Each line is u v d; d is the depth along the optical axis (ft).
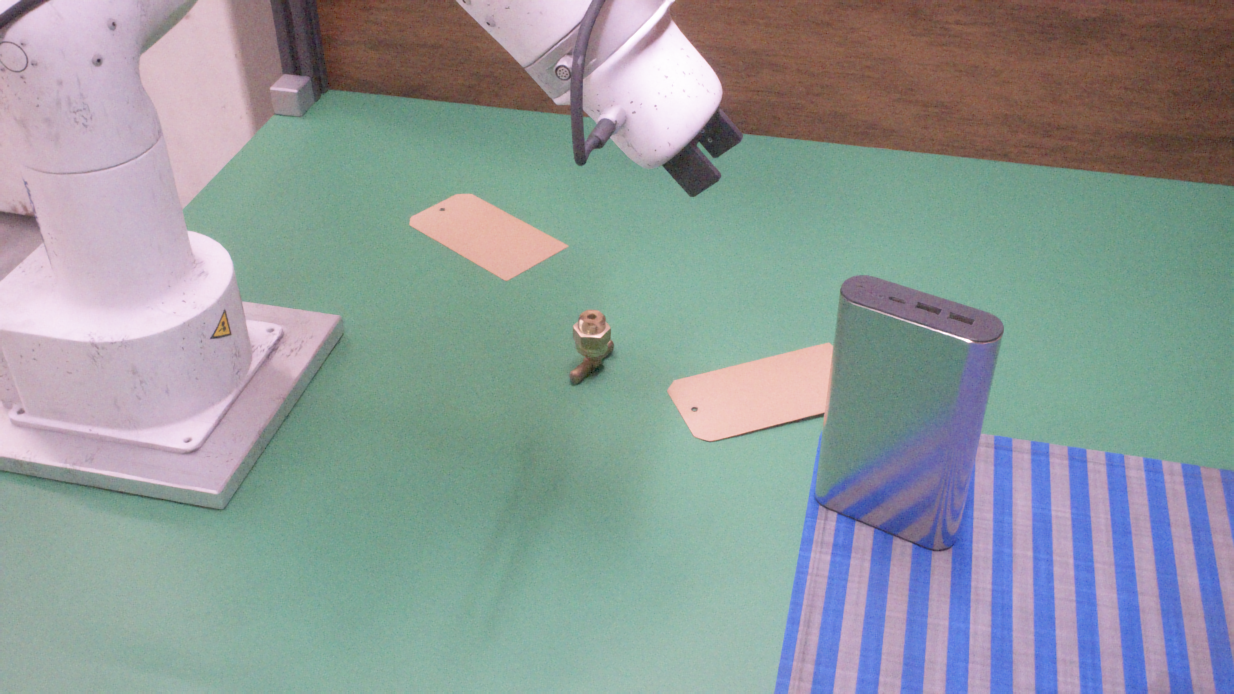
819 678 2.157
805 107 3.600
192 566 2.388
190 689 2.167
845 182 3.470
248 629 2.268
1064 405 2.727
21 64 2.166
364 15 3.764
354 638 2.250
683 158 2.056
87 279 2.447
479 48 3.737
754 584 2.339
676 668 2.191
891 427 2.274
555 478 2.566
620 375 2.823
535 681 2.173
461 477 2.571
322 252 3.224
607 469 2.585
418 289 3.092
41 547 2.431
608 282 3.107
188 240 2.576
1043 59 3.355
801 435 2.660
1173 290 3.056
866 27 3.419
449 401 2.758
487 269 3.153
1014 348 2.885
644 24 1.944
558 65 1.937
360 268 3.166
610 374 2.826
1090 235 3.250
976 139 3.533
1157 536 2.407
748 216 3.338
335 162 3.585
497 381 2.811
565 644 2.235
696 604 2.303
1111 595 2.294
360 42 3.822
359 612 2.296
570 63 1.939
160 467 2.527
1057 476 2.538
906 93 3.503
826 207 3.369
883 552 2.382
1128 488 2.509
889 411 2.257
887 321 2.156
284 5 3.715
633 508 2.497
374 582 2.352
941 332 2.109
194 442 2.560
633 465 2.593
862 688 2.140
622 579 2.352
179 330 2.494
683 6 3.509
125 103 2.285
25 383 2.560
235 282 2.650
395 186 3.478
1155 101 3.350
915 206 3.369
